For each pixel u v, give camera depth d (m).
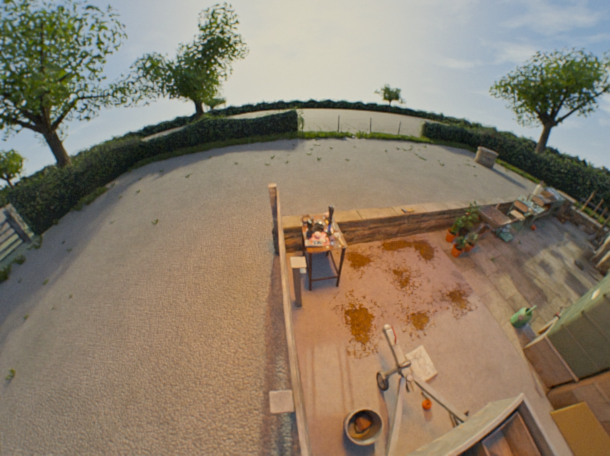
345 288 2.146
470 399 0.847
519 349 1.012
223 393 1.152
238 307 1.952
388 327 1.259
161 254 2.633
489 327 1.363
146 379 1.086
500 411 0.404
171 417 0.863
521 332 1.150
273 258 2.609
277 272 2.398
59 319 1.236
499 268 2.031
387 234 2.781
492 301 1.622
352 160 6.327
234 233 3.093
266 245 2.836
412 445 0.694
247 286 2.206
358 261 2.489
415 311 1.776
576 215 2.562
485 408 0.536
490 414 0.441
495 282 1.845
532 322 1.182
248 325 1.771
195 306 1.914
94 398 0.722
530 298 1.447
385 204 3.766
